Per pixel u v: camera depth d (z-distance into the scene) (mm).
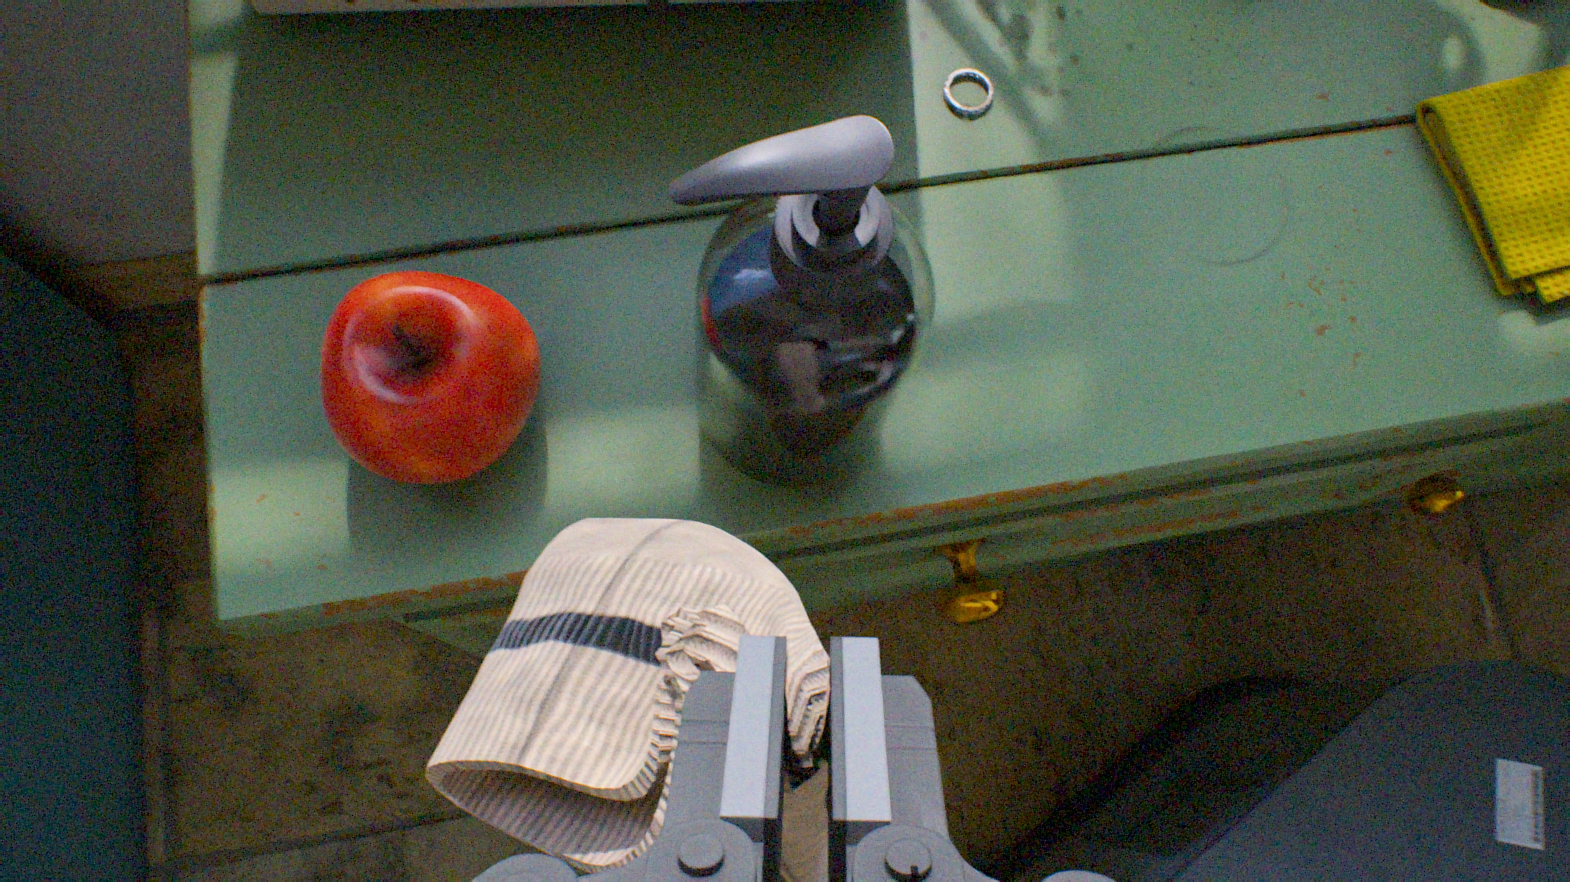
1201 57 467
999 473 411
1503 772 667
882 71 455
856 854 119
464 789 192
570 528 215
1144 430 419
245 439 397
